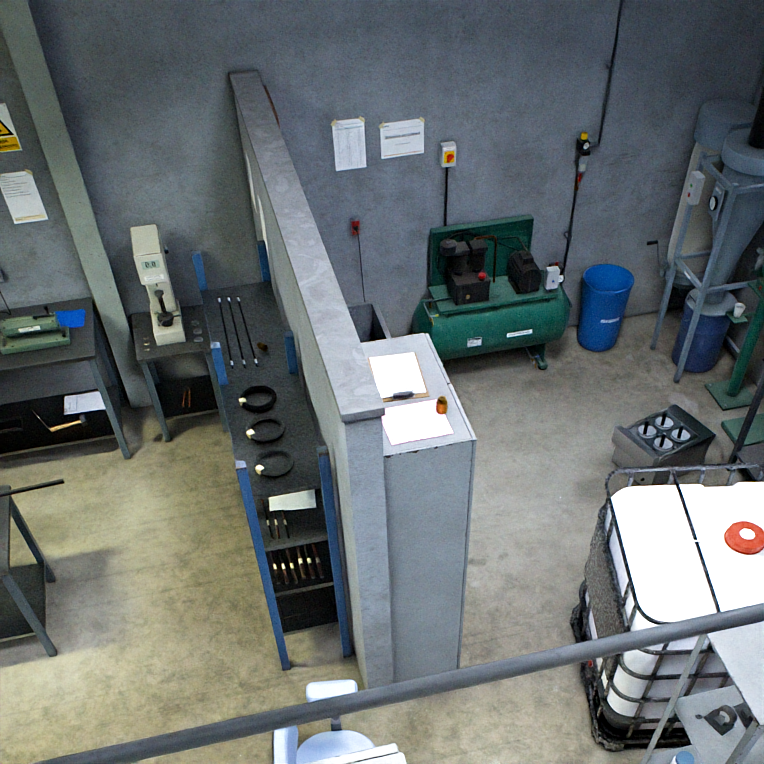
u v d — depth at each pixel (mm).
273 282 5190
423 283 6401
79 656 5121
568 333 7001
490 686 4975
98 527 5747
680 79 5675
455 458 3593
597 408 6440
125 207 5434
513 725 4820
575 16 5211
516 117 5603
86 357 5410
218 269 5913
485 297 6127
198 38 4812
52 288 5727
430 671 4890
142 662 5092
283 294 4666
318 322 3513
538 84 5473
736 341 6713
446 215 5982
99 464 6113
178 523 5764
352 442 3304
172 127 5138
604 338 6739
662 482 5883
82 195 5196
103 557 5588
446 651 4765
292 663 5081
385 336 5545
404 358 3851
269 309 4825
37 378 6223
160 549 5626
